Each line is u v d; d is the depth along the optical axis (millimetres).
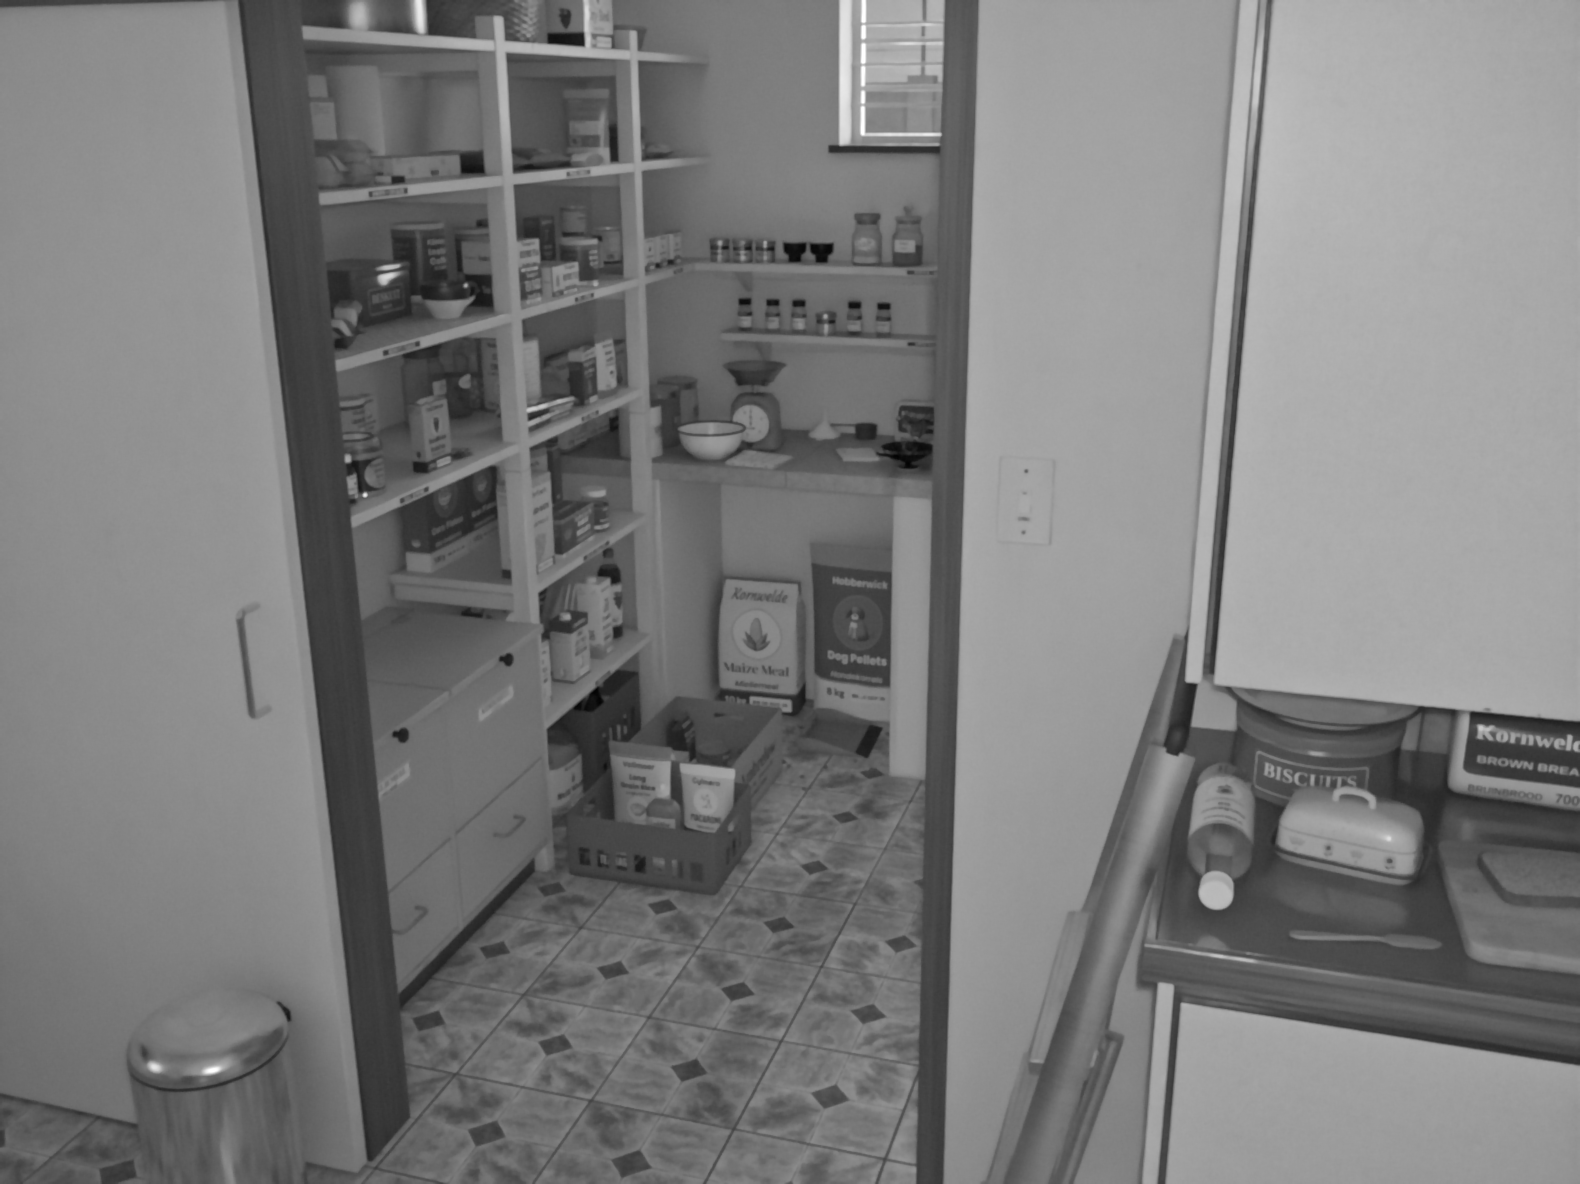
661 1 4449
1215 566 1557
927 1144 2427
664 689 4542
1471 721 1839
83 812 2700
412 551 3765
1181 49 1840
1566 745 1802
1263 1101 1601
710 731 4481
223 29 2159
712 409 4787
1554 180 1343
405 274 3351
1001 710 2169
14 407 2474
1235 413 1497
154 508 2451
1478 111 1345
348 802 2631
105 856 2716
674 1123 2914
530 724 3660
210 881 2658
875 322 4546
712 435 4230
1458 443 1432
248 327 2295
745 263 4457
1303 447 1475
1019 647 2133
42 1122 2927
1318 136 1389
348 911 2661
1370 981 1492
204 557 2450
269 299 2302
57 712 2647
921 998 2349
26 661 2633
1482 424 1421
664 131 4564
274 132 2279
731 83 4460
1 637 2633
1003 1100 2365
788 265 4399
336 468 2509
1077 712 2136
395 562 3798
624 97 3958
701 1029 3209
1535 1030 1456
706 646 4853
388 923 2794
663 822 3761
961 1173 2429
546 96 4353
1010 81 1910
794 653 4782
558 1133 2887
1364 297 1418
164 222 2284
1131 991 2242
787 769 4460
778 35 4378
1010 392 2028
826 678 4801
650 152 4293
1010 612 2121
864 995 3328
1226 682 1568
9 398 2472
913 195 4400
